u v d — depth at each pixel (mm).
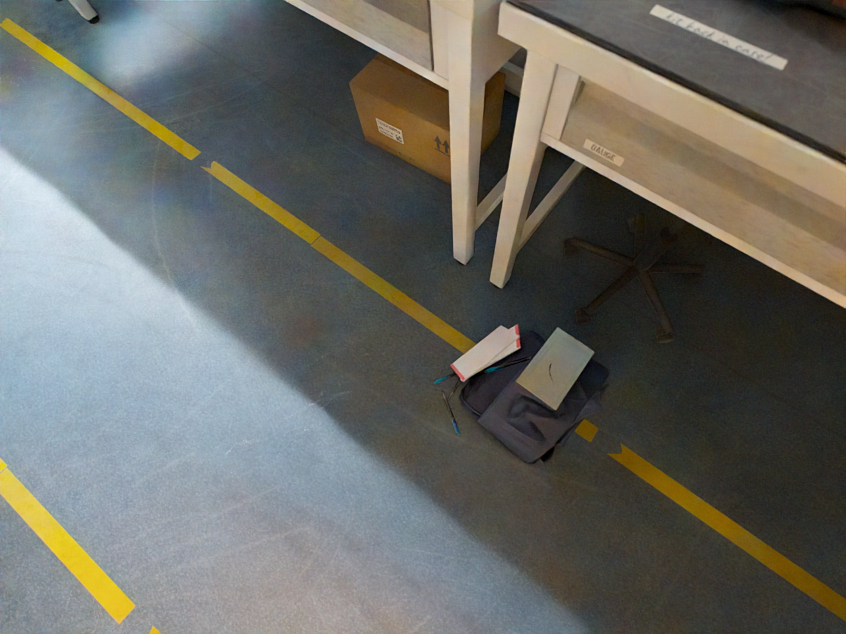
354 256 1320
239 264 1305
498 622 973
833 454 1117
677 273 1310
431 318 1245
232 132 1498
